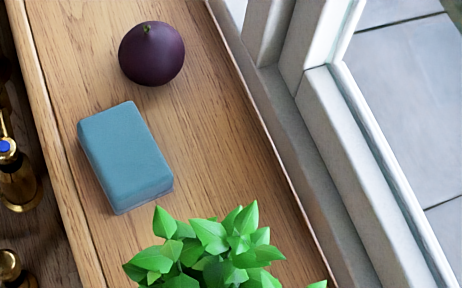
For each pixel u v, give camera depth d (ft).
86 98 2.266
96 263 2.001
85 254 2.007
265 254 1.449
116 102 2.271
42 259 2.446
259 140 2.261
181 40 2.258
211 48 2.420
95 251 2.025
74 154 2.162
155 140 2.219
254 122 2.292
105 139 2.074
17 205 2.504
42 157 2.645
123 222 2.070
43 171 2.617
